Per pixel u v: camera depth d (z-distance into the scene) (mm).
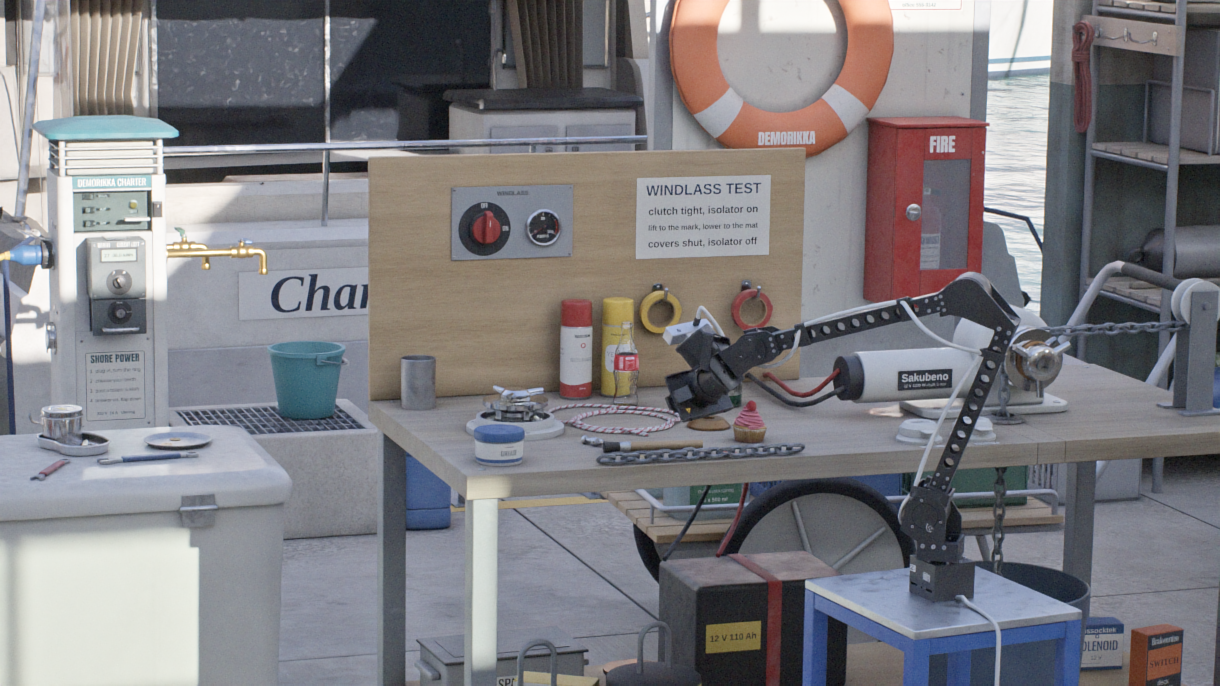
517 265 5763
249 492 5974
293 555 7746
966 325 5699
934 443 5373
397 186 5651
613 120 12031
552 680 5384
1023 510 6761
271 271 9258
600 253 5818
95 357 7793
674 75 8419
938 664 5573
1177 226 9195
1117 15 8988
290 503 7902
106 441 6204
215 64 11999
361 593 7362
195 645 6022
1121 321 9189
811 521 6509
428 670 5655
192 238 9184
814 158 8676
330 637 6946
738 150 5879
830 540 6529
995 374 4840
